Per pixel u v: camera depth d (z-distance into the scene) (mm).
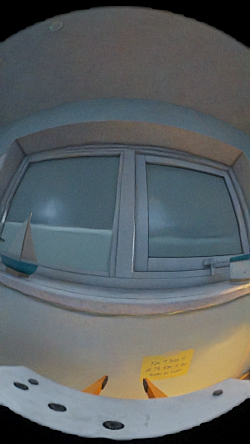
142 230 464
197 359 158
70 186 551
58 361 164
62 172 585
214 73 268
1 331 171
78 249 450
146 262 423
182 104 606
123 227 447
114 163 598
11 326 186
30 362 146
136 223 473
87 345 190
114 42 208
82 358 175
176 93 533
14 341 167
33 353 162
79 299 203
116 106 550
